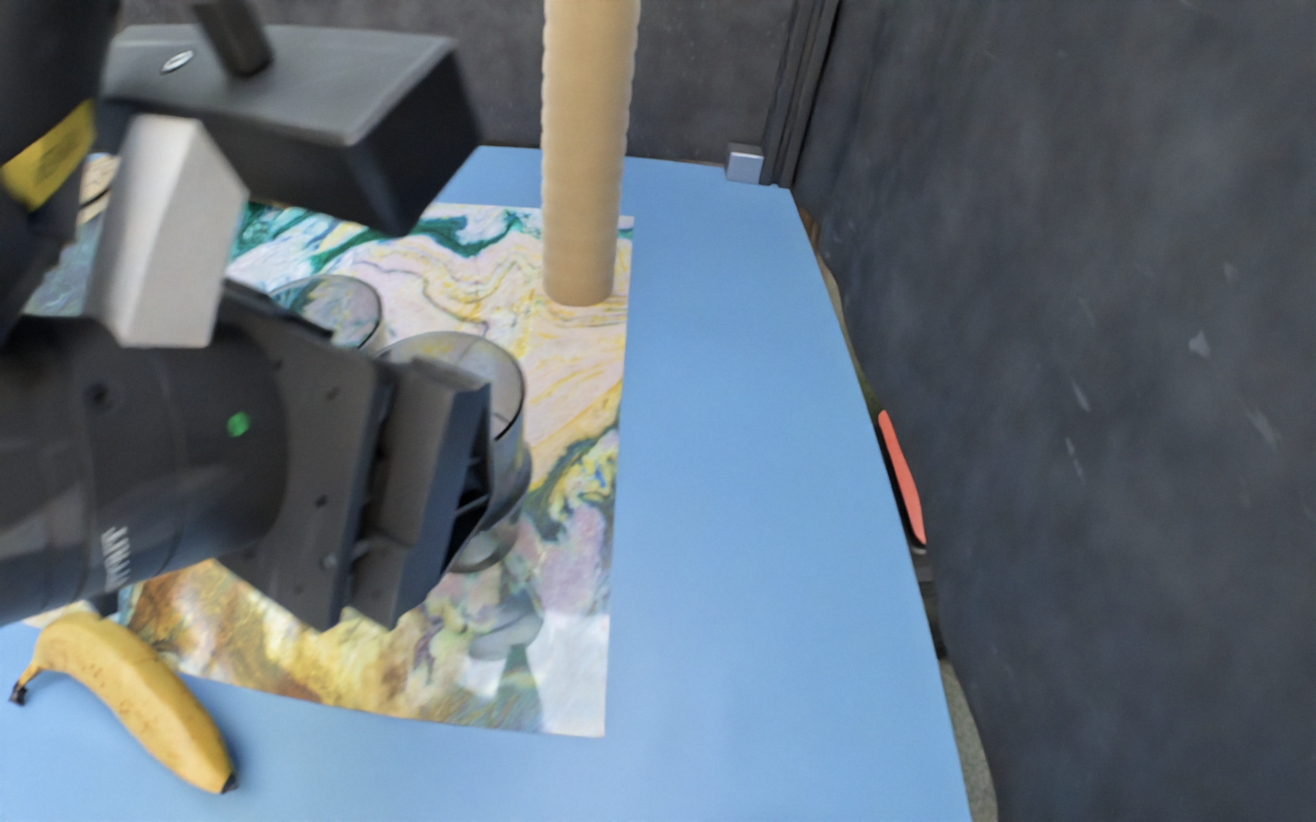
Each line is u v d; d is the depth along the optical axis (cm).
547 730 25.2
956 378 34.3
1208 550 15.4
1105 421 21.2
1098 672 19.7
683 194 63.8
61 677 21.0
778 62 61.2
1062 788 20.1
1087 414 22.5
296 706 23.8
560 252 43.7
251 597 26.9
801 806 24.0
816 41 55.6
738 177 67.7
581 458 36.8
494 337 43.6
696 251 55.6
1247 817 11.0
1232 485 14.6
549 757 24.4
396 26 56.9
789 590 32.2
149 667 20.4
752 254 56.6
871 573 33.5
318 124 8.1
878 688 28.5
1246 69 13.8
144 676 19.8
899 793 24.6
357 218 10.0
